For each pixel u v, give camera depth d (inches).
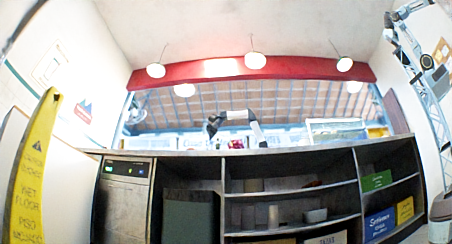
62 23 43.73
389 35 33.44
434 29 21.72
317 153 39.99
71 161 30.19
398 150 41.66
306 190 35.66
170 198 39.17
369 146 37.71
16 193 9.31
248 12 77.78
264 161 44.33
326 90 496.46
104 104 83.87
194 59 108.29
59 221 21.68
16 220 7.39
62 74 51.01
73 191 28.85
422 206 22.29
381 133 201.91
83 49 62.37
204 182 66.72
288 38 90.41
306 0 66.32
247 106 556.06
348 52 90.99
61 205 23.92
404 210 27.11
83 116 66.92
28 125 15.28
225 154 40.23
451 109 22.21
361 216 29.08
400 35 51.35
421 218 20.67
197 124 614.06
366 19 64.64
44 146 17.24
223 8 76.22
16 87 26.54
